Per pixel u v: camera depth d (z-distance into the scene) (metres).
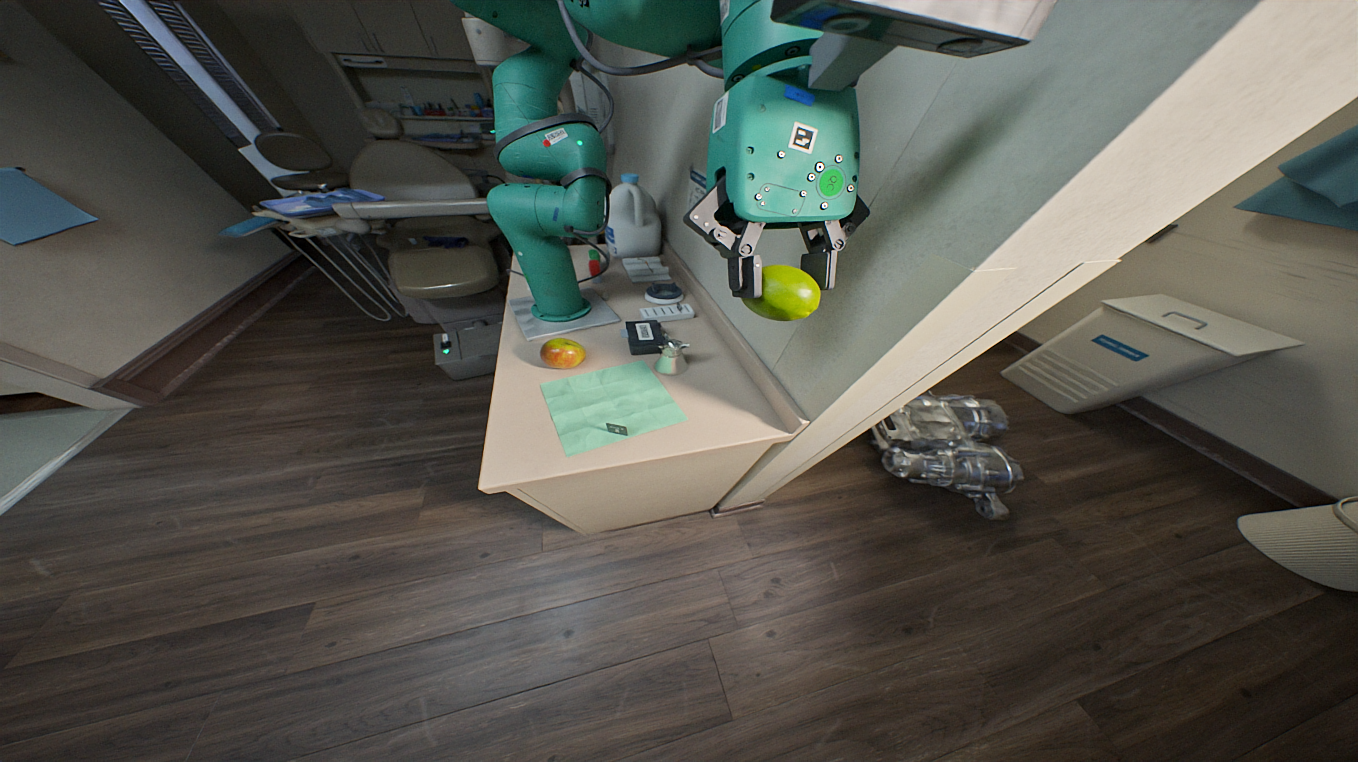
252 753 0.707
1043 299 0.289
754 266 0.233
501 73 0.436
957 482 1.115
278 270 2.134
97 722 0.732
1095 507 1.213
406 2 2.132
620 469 0.468
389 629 0.873
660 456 0.463
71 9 1.718
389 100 2.692
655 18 0.215
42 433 1.288
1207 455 1.413
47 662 0.802
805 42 0.176
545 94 0.457
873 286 0.317
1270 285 1.215
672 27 0.223
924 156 0.247
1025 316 0.311
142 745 0.710
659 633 0.888
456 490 1.174
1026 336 1.933
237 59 2.611
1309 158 1.038
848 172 0.224
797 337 0.455
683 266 0.853
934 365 0.375
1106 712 0.803
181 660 0.813
